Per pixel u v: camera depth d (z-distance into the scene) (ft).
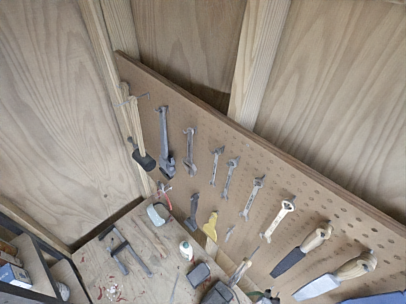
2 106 2.382
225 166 1.951
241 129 1.599
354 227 1.265
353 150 1.412
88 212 4.365
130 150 3.985
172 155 2.733
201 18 1.760
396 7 0.952
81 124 3.183
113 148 3.895
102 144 3.667
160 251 4.182
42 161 3.066
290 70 1.443
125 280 3.889
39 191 3.297
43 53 2.384
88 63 2.782
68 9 2.329
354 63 1.167
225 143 1.769
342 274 1.356
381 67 1.094
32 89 2.497
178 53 2.199
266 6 1.086
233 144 1.730
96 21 2.325
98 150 3.676
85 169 3.701
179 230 4.533
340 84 1.269
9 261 2.607
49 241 3.627
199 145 2.099
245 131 1.585
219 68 1.897
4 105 2.390
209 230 2.842
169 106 2.135
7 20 2.044
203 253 4.238
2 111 2.407
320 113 1.445
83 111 3.094
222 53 1.787
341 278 1.385
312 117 1.501
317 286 1.632
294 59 1.387
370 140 1.306
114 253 4.118
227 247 3.003
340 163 1.526
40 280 2.737
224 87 1.972
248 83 1.405
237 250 2.789
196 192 2.787
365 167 1.412
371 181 1.431
